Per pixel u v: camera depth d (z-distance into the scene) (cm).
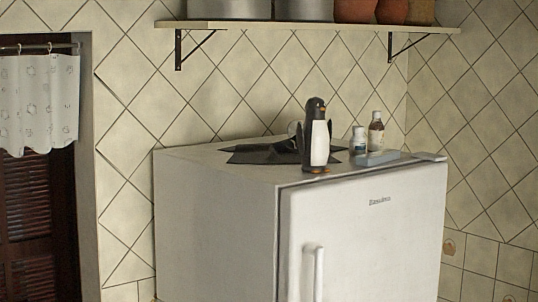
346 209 178.8
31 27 187.4
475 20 265.1
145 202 221.1
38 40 313.8
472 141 273.1
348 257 182.4
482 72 265.6
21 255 324.5
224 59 232.3
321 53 260.6
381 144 215.1
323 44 260.5
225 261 190.9
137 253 222.0
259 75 243.0
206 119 231.5
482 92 266.7
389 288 196.3
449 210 285.7
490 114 265.0
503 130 261.1
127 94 210.8
